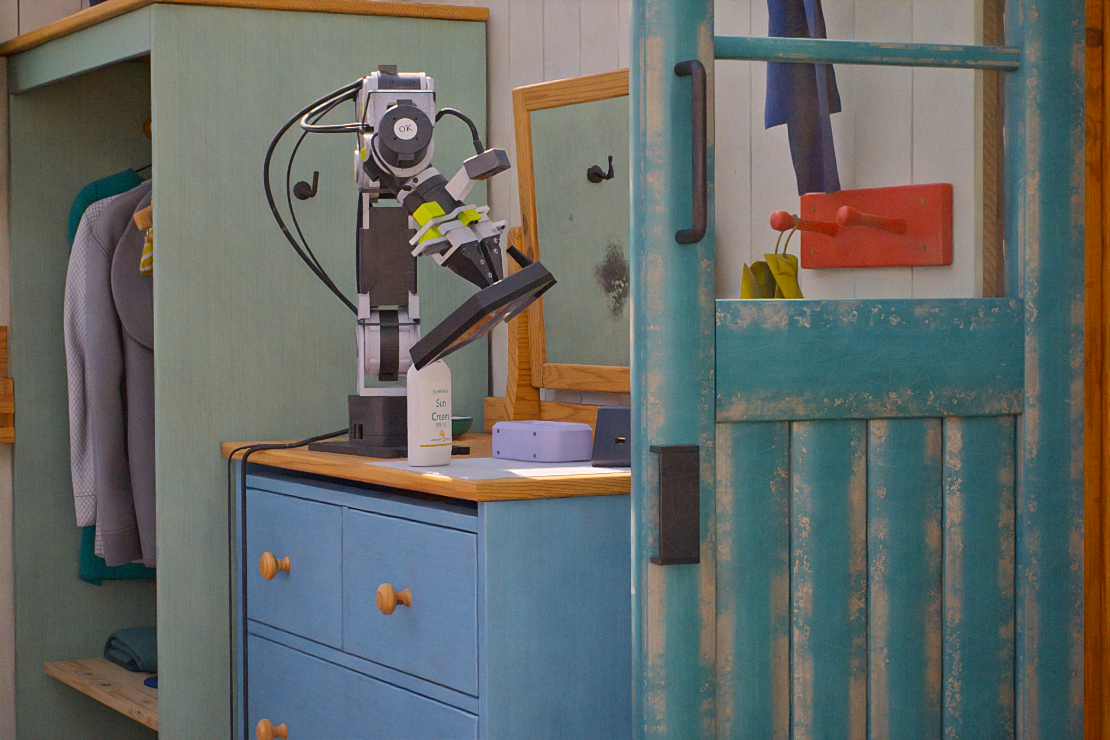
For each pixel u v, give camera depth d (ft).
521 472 8.607
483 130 11.256
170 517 10.550
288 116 10.770
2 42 12.811
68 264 12.894
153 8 10.453
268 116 10.723
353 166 10.934
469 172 8.687
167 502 10.541
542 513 8.387
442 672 8.608
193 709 10.629
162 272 10.499
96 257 11.859
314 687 9.754
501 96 11.192
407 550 8.869
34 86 12.282
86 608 12.999
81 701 13.000
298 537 9.882
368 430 9.688
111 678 12.315
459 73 11.186
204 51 10.565
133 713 11.425
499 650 8.318
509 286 8.304
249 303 10.704
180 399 10.557
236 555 10.708
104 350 11.827
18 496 12.796
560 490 8.375
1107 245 7.883
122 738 13.120
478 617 8.342
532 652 8.383
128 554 11.989
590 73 10.393
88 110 12.924
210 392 10.625
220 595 10.676
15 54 12.595
